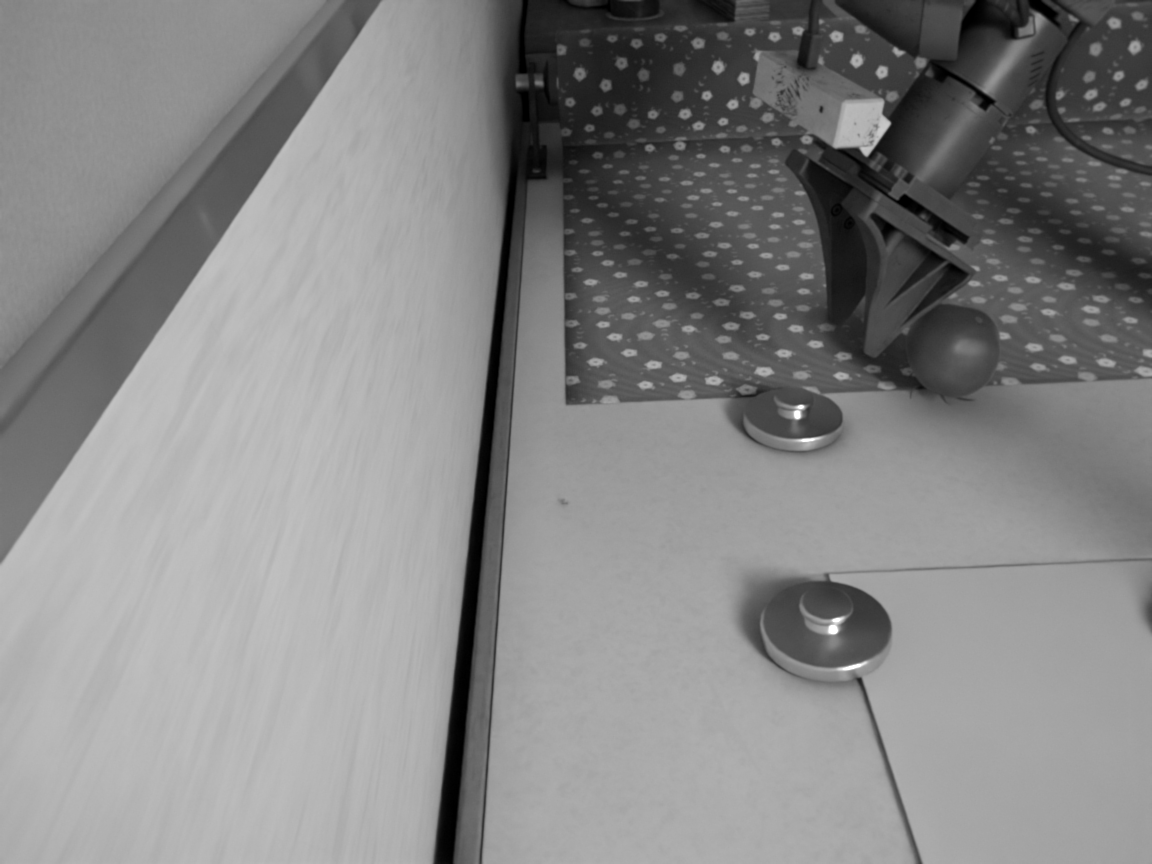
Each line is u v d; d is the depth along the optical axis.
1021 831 0.446
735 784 0.475
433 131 0.570
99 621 0.162
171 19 0.170
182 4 0.175
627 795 0.473
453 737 0.541
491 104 0.979
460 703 0.574
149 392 0.185
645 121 1.123
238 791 0.220
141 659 0.176
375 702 0.358
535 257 0.970
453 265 0.632
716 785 0.475
